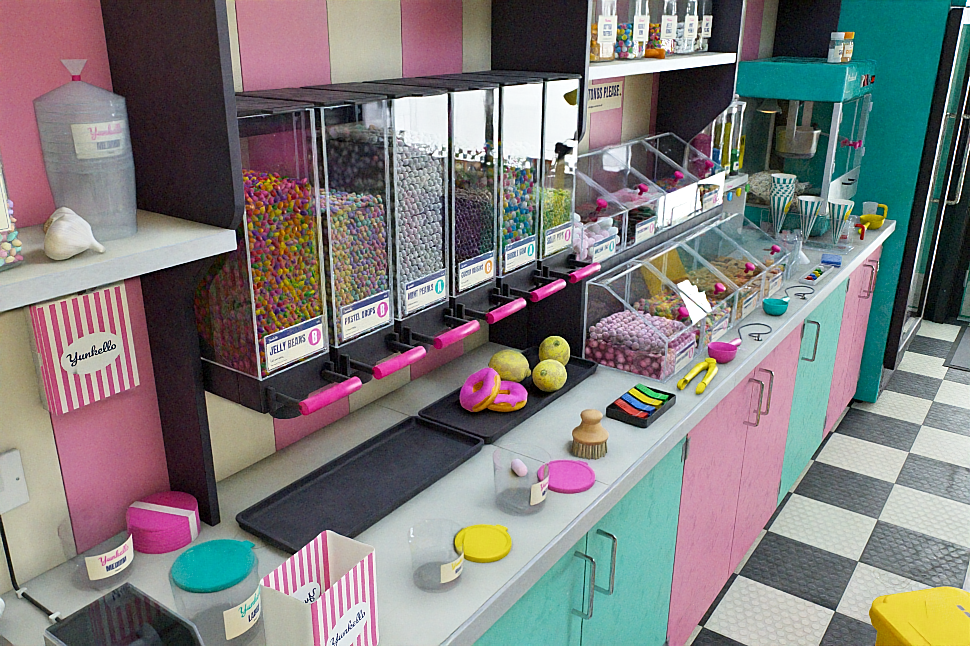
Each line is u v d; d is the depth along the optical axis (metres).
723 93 2.555
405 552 1.308
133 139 1.190
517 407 1.753
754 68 3.091
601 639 1.712
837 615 2.509
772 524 2.954
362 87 1.430
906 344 3.896
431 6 1.703
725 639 2.410
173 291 1.240
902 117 3.411
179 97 1.103
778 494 2.841
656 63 2.065
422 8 1.682
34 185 1.124
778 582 2.653
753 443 2.411
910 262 3.549
